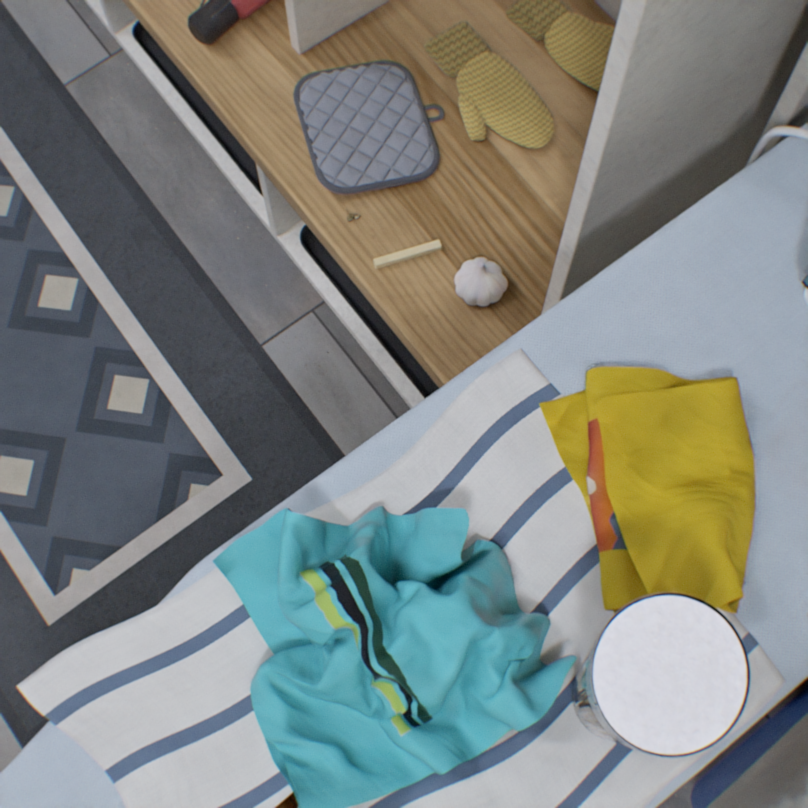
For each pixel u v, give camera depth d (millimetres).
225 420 1733
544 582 757
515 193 1341
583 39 1384
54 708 730
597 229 1067
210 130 1787
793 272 826
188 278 1806
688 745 579
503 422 791
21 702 1603
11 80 1928
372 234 1325
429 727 710
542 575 758
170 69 1851
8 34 1959
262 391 1747
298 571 711
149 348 1770
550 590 755
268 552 740
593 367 803
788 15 926
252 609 749
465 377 802
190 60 1403
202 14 1368
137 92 1925
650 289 822
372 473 781
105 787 716
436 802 713
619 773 717
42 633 1634
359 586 687
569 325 813
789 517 769
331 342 1780
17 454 1718
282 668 708
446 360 1277
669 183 1096
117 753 722
